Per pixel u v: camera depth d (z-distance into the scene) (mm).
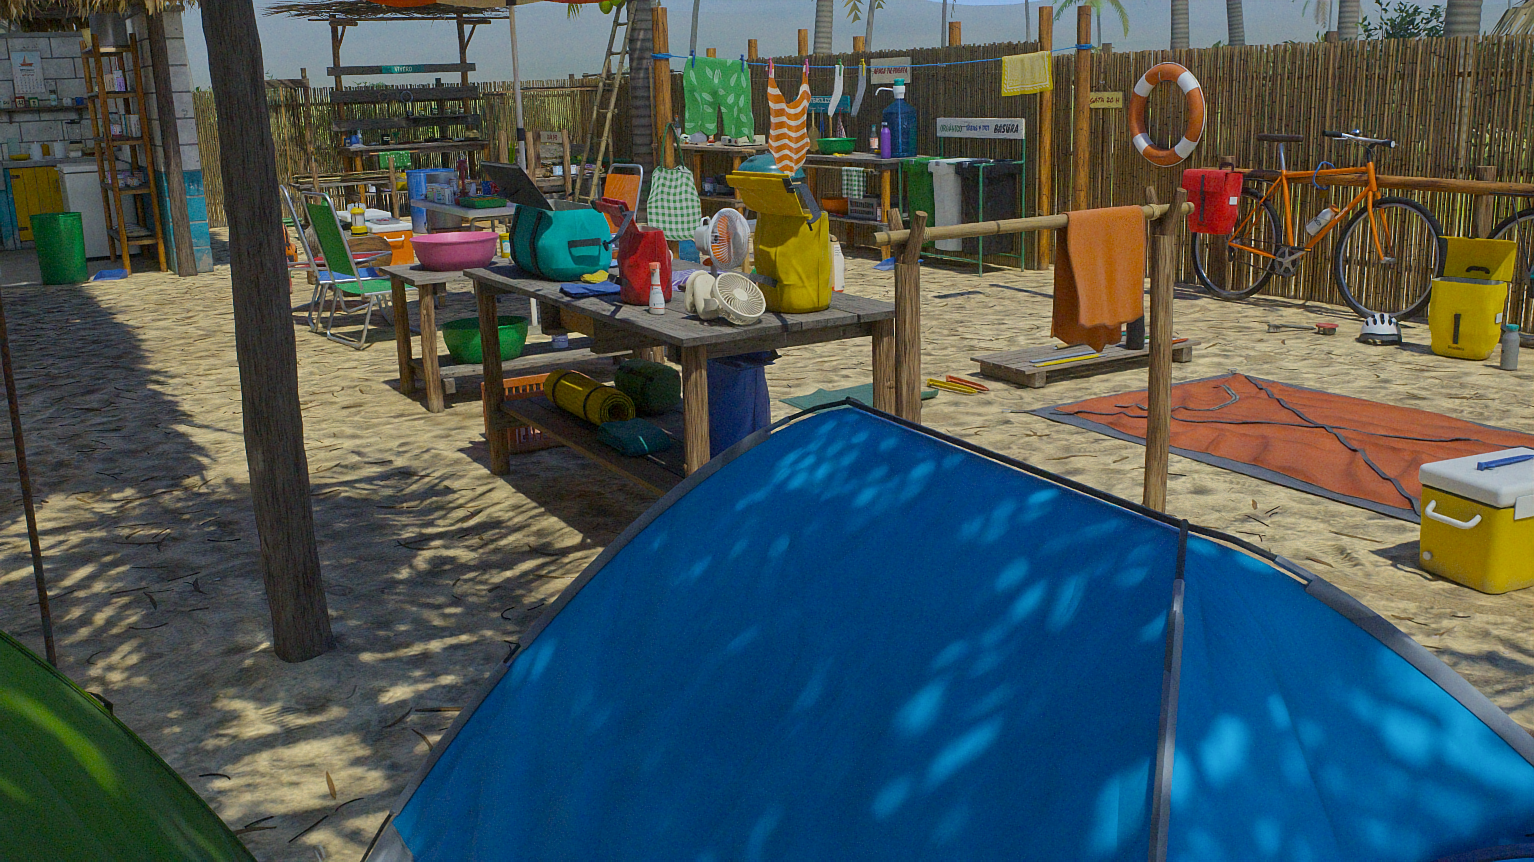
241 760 2992
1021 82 7990
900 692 1540
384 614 3810
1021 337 7468
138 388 6937
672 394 4798
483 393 5589
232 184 3143
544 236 4545
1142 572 1387
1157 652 1298
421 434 5796
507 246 6633
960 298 8832
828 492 1855
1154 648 1304
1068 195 9969
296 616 3413
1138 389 6163
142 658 3559
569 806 1988
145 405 6541
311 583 3426
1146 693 1277
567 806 1993
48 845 1412
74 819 1521
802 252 3740
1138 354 6522
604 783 1938
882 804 1477
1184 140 8803
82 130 14585
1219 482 4745
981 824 1348
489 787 2194
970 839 1350
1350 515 4350
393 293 6480
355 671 3394
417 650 3550
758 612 1823
